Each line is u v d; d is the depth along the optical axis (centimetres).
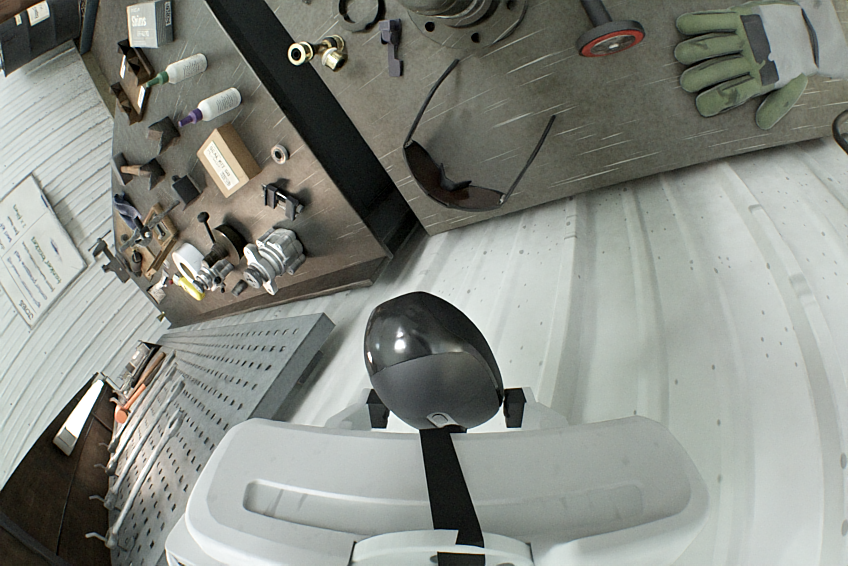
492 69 30.9
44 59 115.1
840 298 10.6
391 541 6.8
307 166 46.0
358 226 50.6
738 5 13.1
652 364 20.6
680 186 33.3
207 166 50.6
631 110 27.3
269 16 47.5
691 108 23.6
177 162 59.7
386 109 39.3
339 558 6.9
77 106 161.0
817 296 12.7
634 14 20.3
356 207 49.0
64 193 159.7
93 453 56.8
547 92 30.3
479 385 14.1
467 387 13.7
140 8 28.7
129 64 38.2
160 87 45.2
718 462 12.3
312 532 7.8
